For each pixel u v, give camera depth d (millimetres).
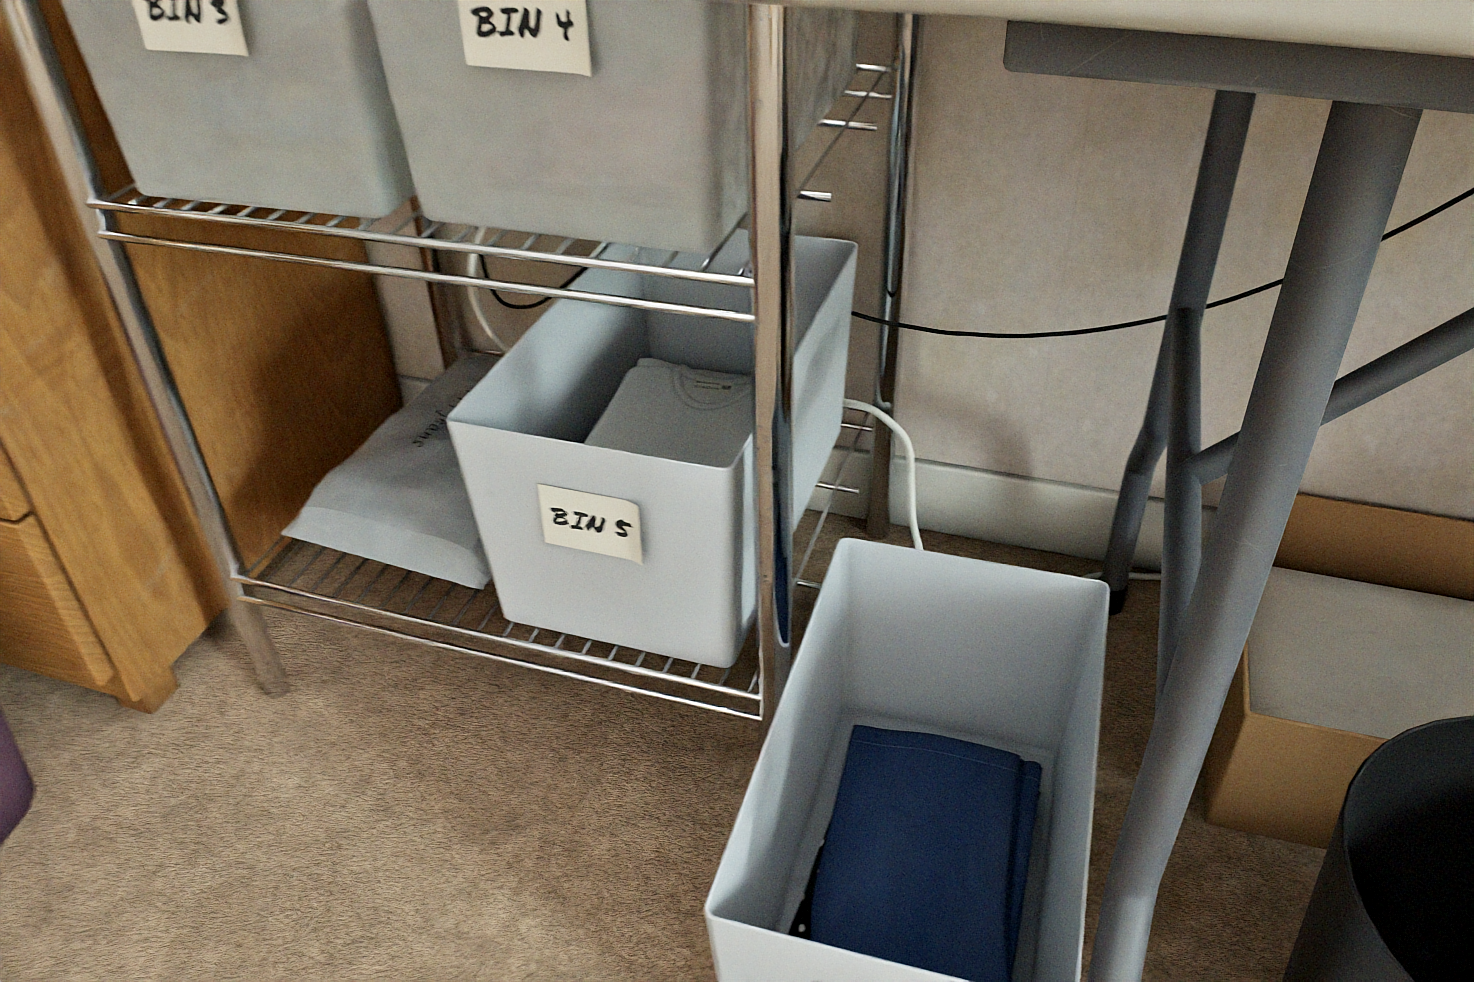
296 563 1169
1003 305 1022
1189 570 577
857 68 905
